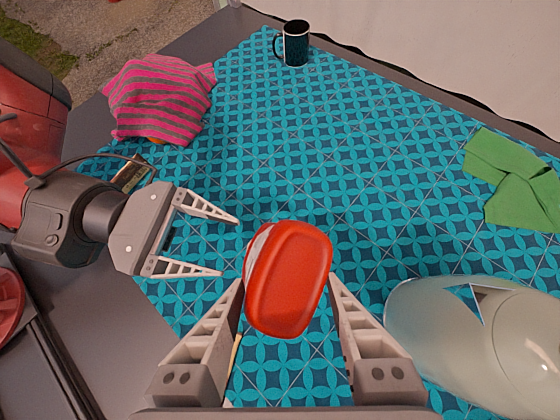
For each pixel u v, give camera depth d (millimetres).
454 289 256
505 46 481
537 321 190
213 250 487
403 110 595
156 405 88
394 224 476
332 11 677
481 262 432
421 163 528
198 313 439
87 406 387
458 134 551
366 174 529
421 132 563
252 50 749
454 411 349
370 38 652
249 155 579
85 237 238
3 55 206
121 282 477
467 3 462
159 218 242
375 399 79
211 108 657
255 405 374
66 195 217
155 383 89
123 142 634
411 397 77
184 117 587
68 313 460
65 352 431
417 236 462
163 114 561
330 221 491
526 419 199
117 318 448
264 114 630
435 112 584
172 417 72
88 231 227
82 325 448
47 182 222
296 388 379
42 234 213
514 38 463
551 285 406
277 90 664
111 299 464
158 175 578
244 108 646
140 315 447
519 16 433
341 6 641
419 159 533
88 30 2238
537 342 183
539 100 498
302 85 663
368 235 471
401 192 503
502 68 510
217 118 639
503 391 196
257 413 71
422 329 276
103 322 447
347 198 509
